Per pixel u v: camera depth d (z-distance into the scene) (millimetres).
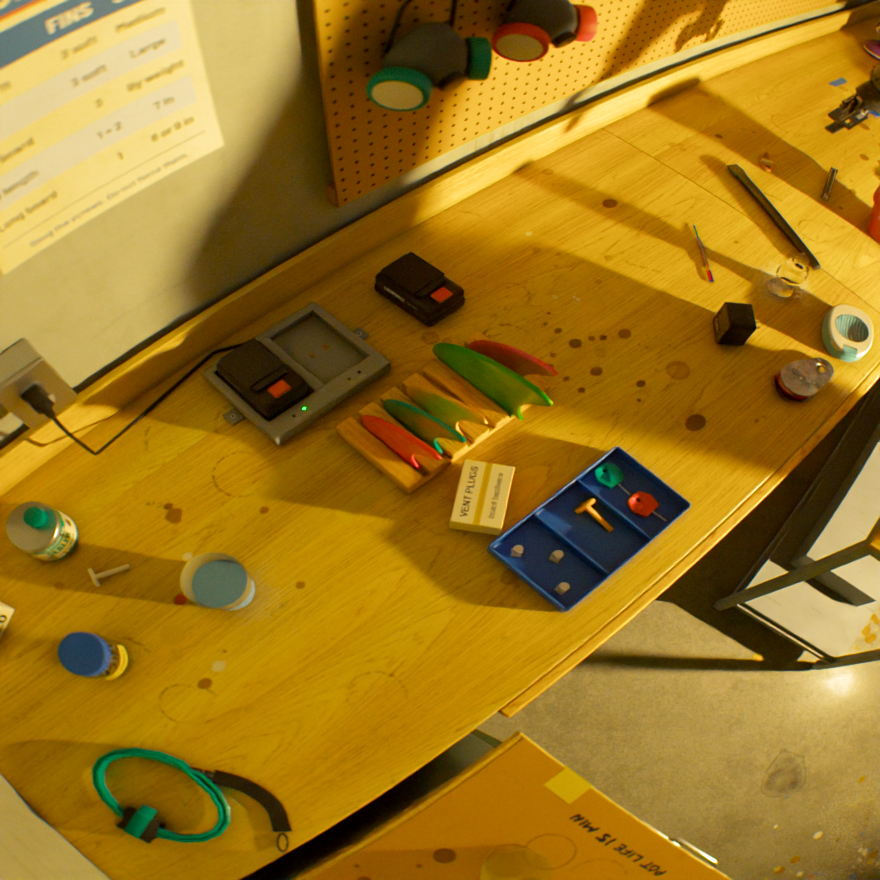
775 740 1747
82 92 623
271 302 1174
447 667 978
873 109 1105
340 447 1104
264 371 1065
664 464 1106
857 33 1730
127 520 1048
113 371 1046
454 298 1161
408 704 956
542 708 1790
